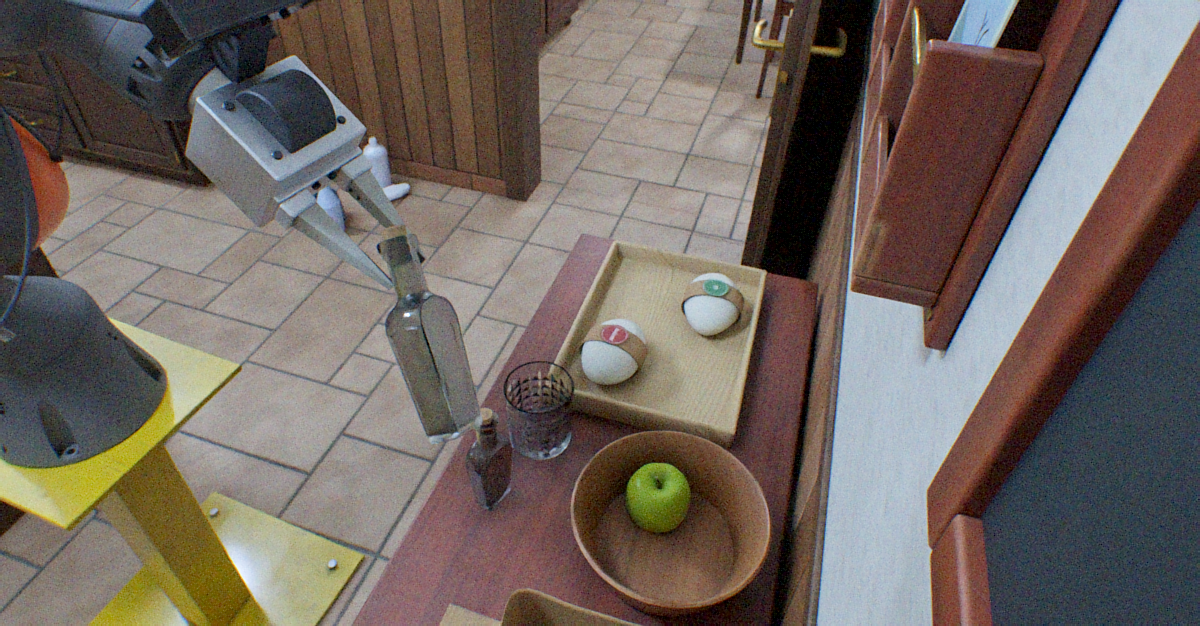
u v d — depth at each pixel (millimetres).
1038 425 220
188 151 472
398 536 1696
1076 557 183
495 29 2385
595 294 1078
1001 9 315
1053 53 289
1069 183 273
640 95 3533
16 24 413
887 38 543
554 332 1046
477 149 2721
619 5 4513
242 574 1605
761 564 699
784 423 924
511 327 2251
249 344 2174
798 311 1090
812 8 1163
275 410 1980
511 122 2581
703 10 4476
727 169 3008
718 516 812
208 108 434
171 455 1861
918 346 450
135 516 1208
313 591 1578
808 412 948
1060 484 200
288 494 1778
